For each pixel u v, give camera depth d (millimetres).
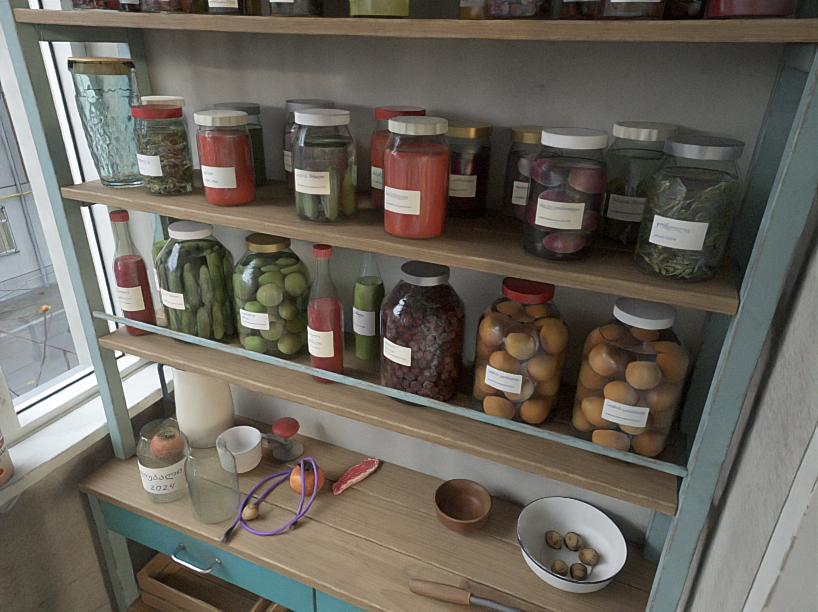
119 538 1380
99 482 1286
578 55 867
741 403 713
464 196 913
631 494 829
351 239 852
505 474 1239
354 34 729
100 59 973
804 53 627
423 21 689
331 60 1029
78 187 1071
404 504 1241
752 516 655
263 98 1117
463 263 793
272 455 1375
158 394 1467
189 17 816
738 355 691
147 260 1433
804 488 519
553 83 896
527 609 1003
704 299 683
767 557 581
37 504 1341
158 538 1258
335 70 1034
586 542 1146
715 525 824
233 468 1281
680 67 822
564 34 634
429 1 923
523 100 923
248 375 1087
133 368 1535
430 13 930
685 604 924
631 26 606
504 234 878
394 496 1261
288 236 898
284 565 1094
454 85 958
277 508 1223
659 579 866
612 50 847
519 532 1113
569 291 1018
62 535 1422
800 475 535
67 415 1358
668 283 712
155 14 838
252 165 998
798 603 548
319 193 872
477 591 1032
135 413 1409
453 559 1114
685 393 981
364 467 1329
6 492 1146
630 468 876
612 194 813
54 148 1047
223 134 956
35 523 1347
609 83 865
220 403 1368
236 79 1124
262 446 1405
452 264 800
